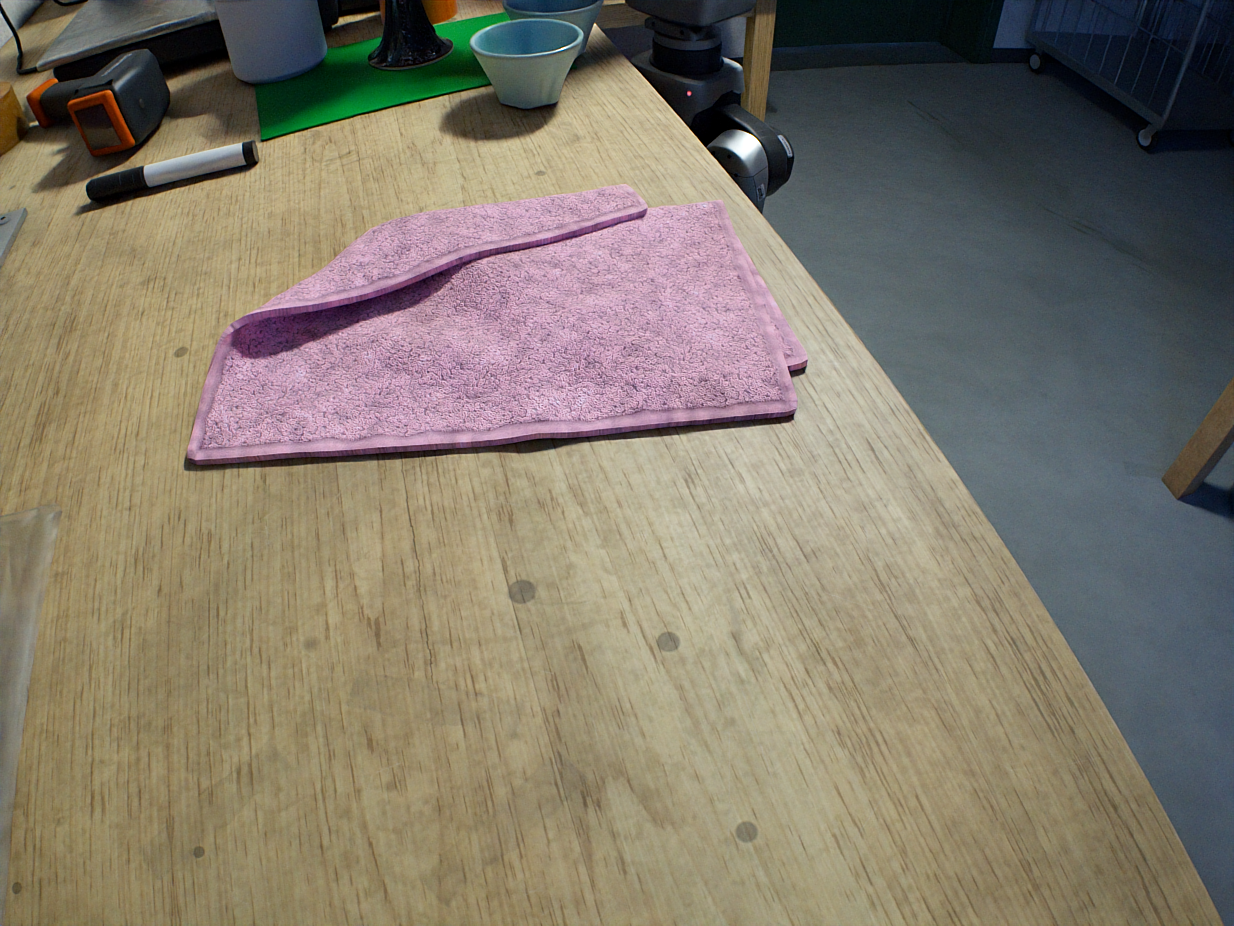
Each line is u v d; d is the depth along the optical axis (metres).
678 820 0.245
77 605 0.299
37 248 0.487
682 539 0.316
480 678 0.279
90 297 0.441
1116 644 1.217
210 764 0.257
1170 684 1.158
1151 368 1.664
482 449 0.349
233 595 0.303
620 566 0.309
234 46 0.605
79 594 0.303
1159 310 1.808
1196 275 1.918
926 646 0.281
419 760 0.260
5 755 0.254
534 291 0.401
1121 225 2.070
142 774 0.253
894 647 0.281
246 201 0.501
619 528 0.320
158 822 0.242
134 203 0.514
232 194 0.509
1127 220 2.091
